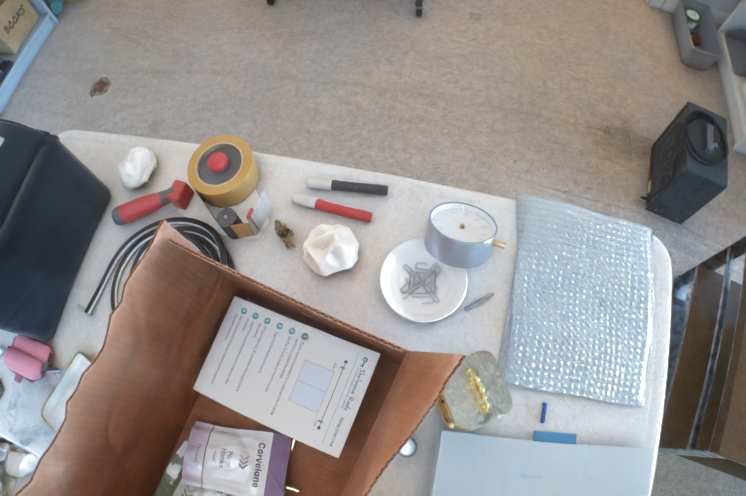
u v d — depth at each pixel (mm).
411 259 677
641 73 1701
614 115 1628
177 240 447
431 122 1634
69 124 1738
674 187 1310
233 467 551
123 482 489
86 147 786
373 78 1713
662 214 1463
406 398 395
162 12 1938
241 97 1713
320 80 1720
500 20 1807
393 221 705
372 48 1767
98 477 425
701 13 1748
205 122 1682
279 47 1794
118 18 1957
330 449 535
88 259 707
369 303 665
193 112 1703
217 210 722
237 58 1787
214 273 541
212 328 604
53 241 620
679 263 1422
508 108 1645
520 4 1842
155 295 442
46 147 571
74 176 630
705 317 1195
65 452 364
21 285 565
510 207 705
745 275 976
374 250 691
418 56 1744
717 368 1142
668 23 1810
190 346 557
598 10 1832
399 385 431
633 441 579
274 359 581
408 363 449
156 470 566
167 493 549
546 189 1530
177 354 527
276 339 590
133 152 700
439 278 667
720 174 1200
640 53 1740
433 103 1662
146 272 416
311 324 646
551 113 1634
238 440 574
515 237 689
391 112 1655
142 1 1987
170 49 1838
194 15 1907
